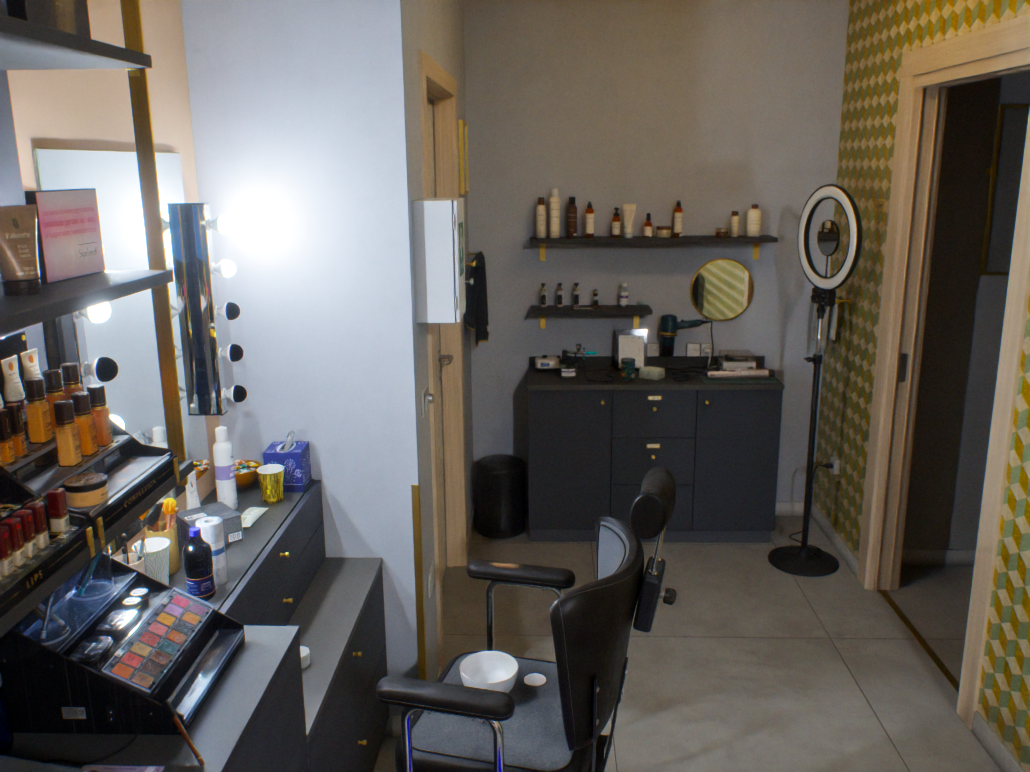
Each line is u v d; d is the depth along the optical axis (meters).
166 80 2.353
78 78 1.911
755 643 3.517
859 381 4.050
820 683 3.243
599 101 4.321
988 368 3.958
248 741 1.558
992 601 2.839
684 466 4.321
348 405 2.699
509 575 2.474
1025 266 2.615
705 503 4.362
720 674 3.306
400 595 2.842
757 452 4.291
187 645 1.650
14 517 1.252
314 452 2.738
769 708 3.097
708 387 4.206
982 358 3.949
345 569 2.729
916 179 3.525
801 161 4.354
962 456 4.057
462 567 4.207
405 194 2.545
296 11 2.439
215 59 2.476
